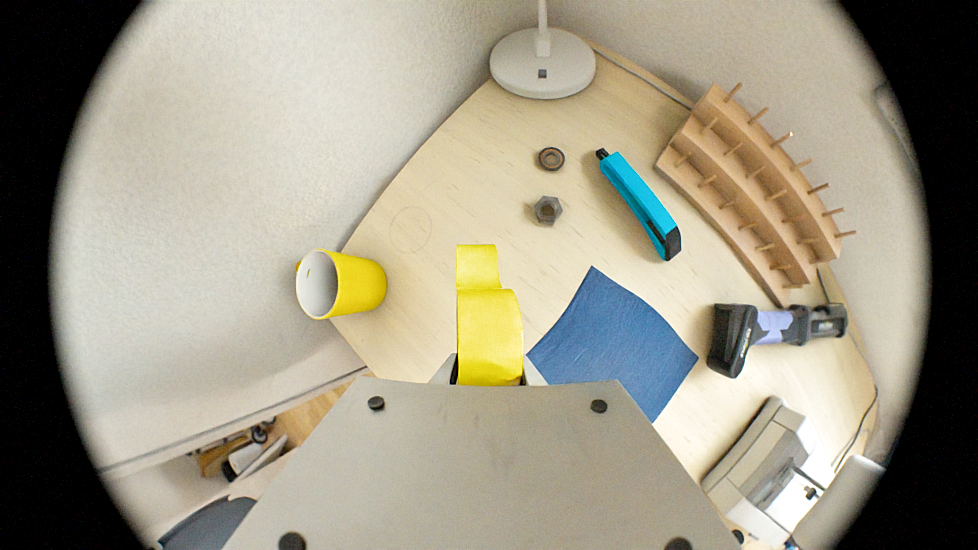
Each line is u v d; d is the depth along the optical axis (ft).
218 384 0.872
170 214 0.377
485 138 1.013
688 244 0.836
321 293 0.897
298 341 1.424
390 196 1.076
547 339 0.915
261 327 1.035
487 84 1.033
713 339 0.760
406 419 0.218
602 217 0.909
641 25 0.737
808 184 0.487
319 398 3.872
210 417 0.874
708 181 0.722
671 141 0.805
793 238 0.591
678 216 0.850
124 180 0.193
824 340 0.610
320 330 1.597
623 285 0.880
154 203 0.311
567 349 0.901
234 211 0.602
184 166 0.356
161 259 0.397
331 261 0.910
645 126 0.891
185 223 0.441
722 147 0.678
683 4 0.494
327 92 0.626
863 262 0.424
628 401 0.238
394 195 1.072
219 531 0.246
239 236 0.673
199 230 0.503
